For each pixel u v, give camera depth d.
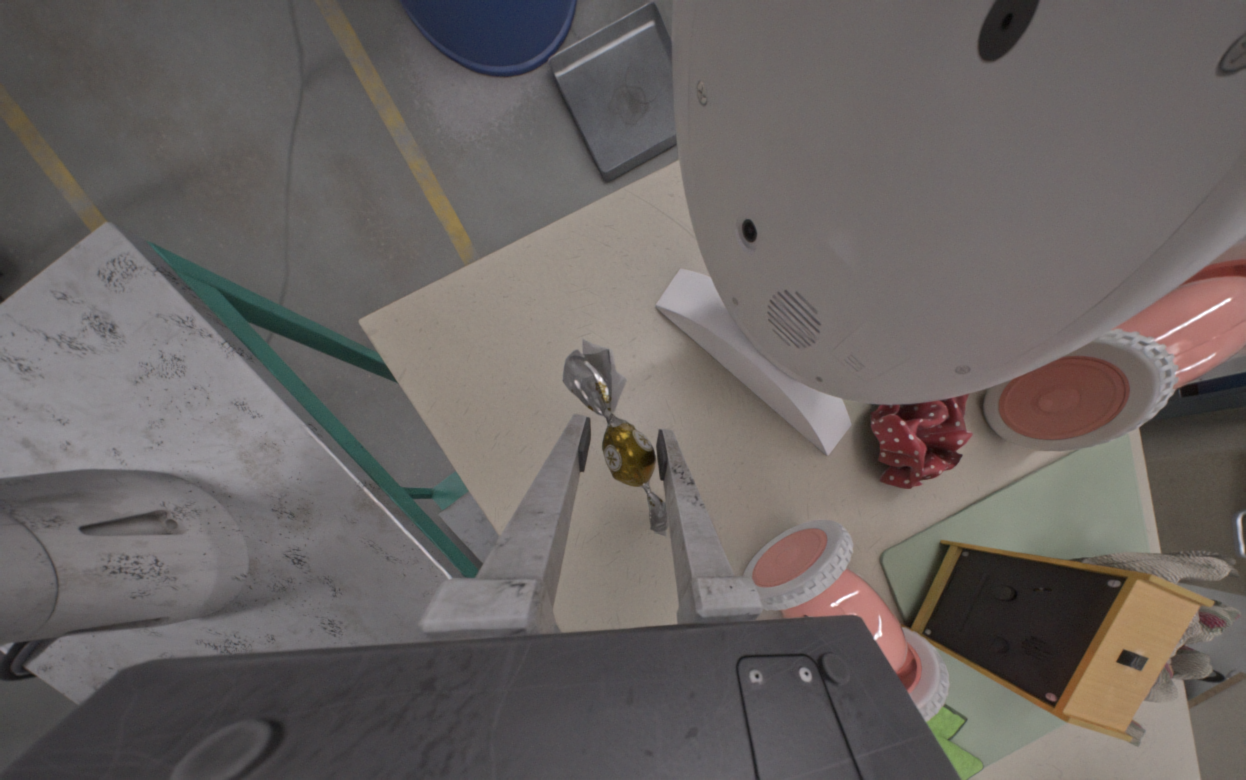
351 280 0.871
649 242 0.188
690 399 0.205
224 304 0.251
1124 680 0.146
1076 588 0.158
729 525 0.222
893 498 0.232
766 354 0.168
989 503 0.237
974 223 0.069
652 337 0.197
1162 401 0.152
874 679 0.054
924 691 0.169
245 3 0.757
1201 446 0.779
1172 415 0.890
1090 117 0.051
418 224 0.866
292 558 0.257
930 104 0.059
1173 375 0.145
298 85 0.792
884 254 0.086
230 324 0.244
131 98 0.764
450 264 0.889
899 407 0.196
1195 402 0.844
